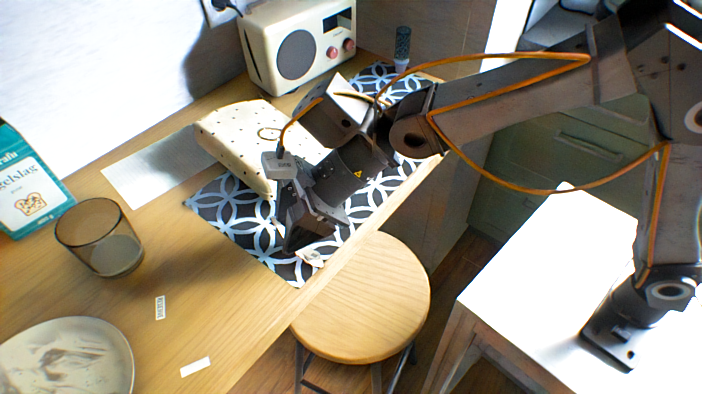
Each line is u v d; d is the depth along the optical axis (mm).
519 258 670
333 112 464
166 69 774
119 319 545
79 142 710
